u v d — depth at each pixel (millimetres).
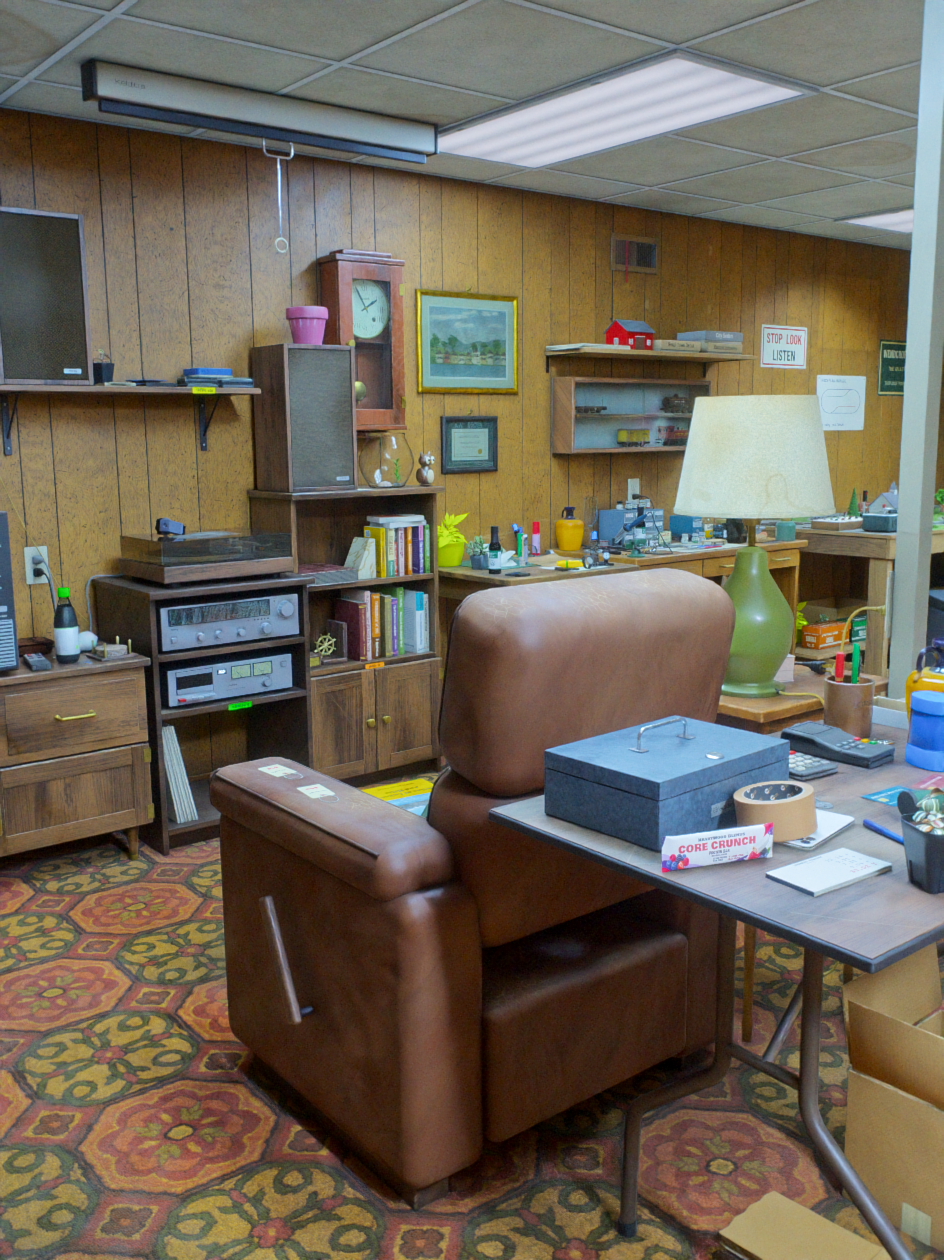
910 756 1784
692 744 1576
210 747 4035
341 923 1905
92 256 3567
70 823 3251
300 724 3773
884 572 4986
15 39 2785
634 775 1440
